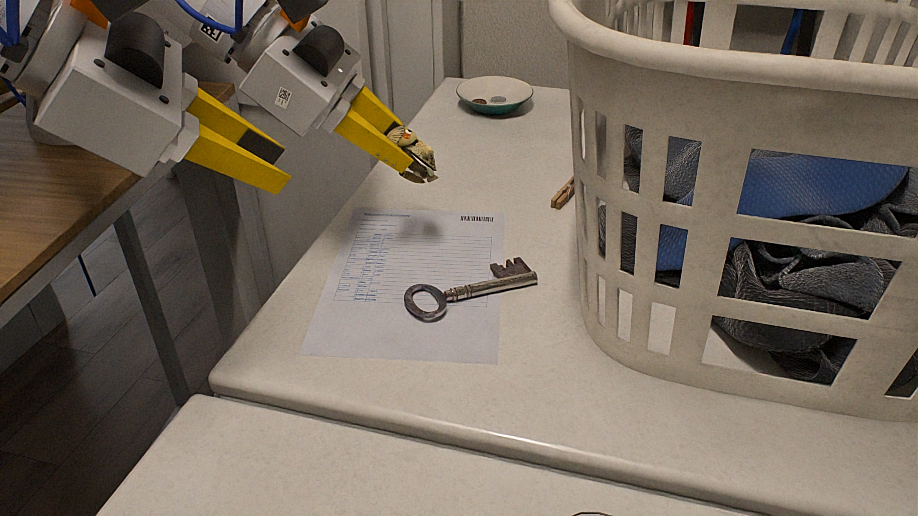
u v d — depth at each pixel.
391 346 0.600
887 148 0.388
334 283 0.671
